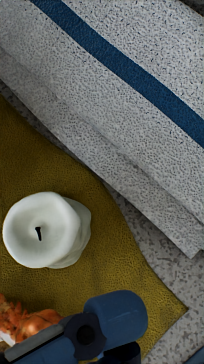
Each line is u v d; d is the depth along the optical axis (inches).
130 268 13.93
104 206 14.19
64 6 14.29
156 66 13.92
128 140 13.60
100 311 5.26
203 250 14.03
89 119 13.68
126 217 14.18
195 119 13.78
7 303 13.41
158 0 13.97
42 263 9.58
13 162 14.40
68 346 4.97
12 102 14.69
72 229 9.71
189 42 13.63
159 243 14.07
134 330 5.35
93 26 14.19
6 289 13.89
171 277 13.93
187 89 13.84
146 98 13.86
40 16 14.22
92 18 14.23
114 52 14.08
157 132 13.68
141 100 13.84
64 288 13.88
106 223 14.12
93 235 14.08
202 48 13.54
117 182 13.67
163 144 13.62
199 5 15.09
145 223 14.15
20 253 9.60
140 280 13.89
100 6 14.27
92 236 14.08
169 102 13.85
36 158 14.41
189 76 13.78
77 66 13.97
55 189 14.26
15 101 14.69
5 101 14.66
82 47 14.09
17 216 9.87
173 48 13.79
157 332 13.68
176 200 13.57
